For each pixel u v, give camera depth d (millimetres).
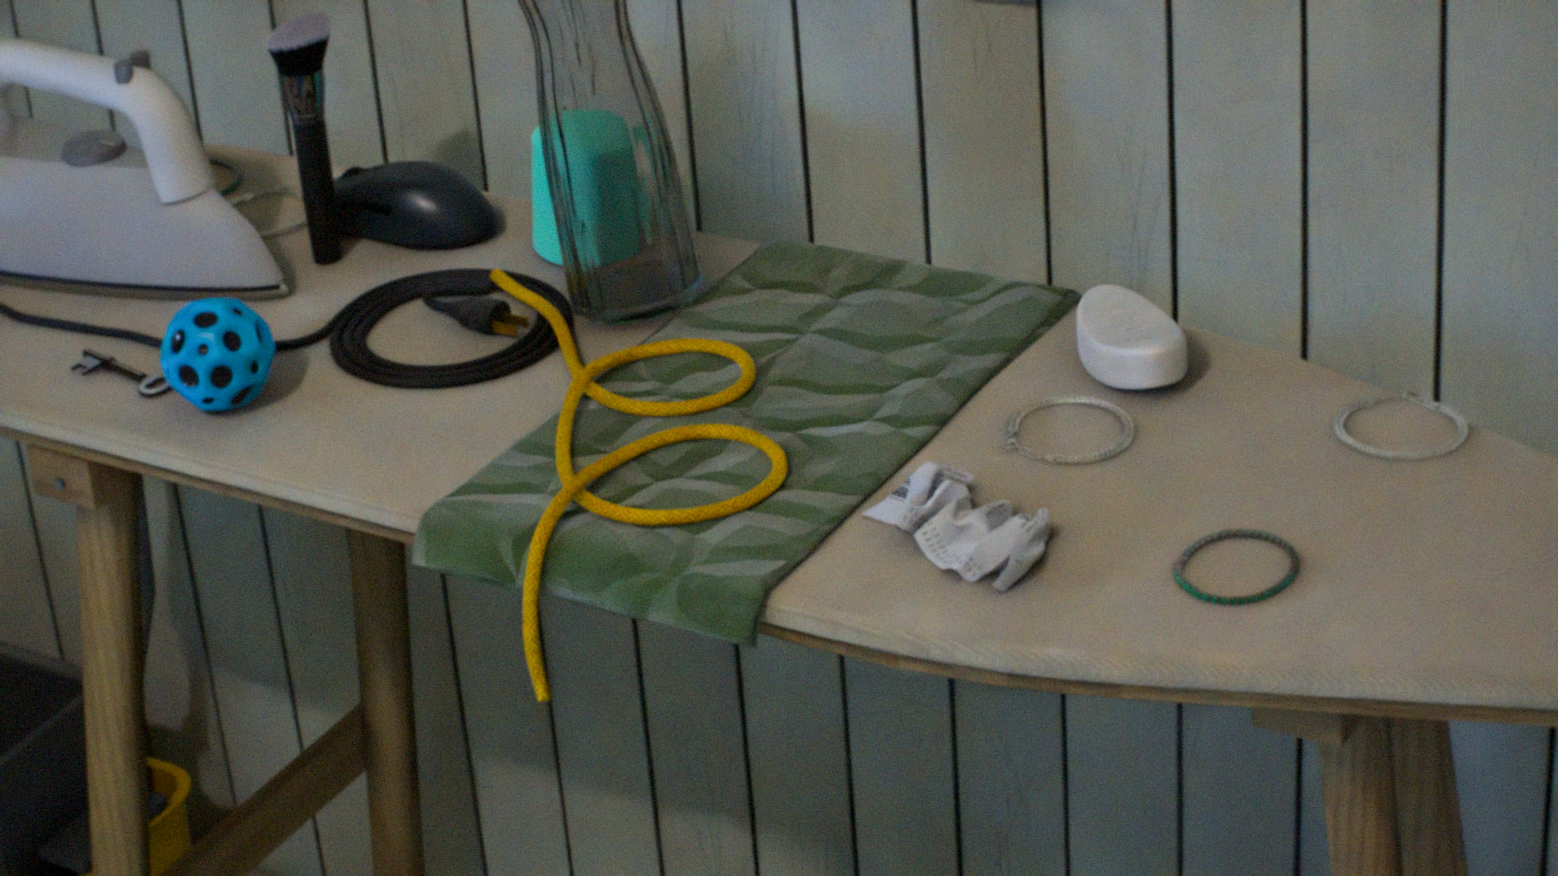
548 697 1747
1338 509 1703
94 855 2116
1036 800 2242
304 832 2671
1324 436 1771
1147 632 1615
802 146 2091
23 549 2696
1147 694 1613
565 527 1735
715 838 2421
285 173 2179
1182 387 1830
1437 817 1779
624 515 1736
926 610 1648
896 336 1905
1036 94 1980
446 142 2245
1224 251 1961
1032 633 1622
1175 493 1730
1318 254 1928
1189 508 1715
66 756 2480
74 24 2380
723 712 2357
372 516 1792
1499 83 1814
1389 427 1774
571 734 2449
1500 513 1687
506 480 1791
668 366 1893
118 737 2052
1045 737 2212
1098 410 1814
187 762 2710
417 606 2474
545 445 1822
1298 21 1863
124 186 2012
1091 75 1952
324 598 2525
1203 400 1816
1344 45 1855
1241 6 1878
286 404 1890
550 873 2537
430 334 1955
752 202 2131
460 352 1931
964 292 1945
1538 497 1698
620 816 2463
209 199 2002
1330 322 1945
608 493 1770
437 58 2214
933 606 1651
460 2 2181
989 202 2035
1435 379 1928
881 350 1891
